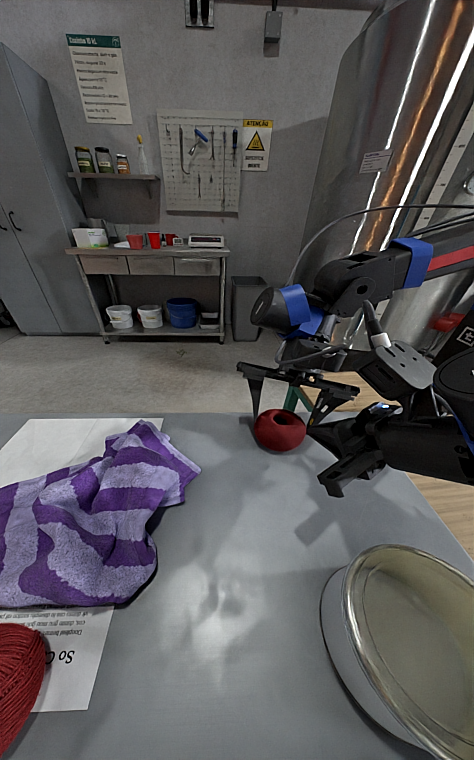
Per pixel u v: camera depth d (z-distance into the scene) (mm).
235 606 204
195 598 208
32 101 1391
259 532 253
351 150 1173
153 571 213
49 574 184
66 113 1607
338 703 163
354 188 1217
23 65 1325
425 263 278
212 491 291
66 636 187
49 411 1397
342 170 1237
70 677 170
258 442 358
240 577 221
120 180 1841
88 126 1649
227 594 210
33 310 2094
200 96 1573
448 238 271
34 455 331
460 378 132
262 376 329
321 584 217
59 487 240
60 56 1454
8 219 1656
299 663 178
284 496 287
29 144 1417
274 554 237
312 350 249
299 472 316
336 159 1253
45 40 1414
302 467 322
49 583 183
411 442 183
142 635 189
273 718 158
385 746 150
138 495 247
